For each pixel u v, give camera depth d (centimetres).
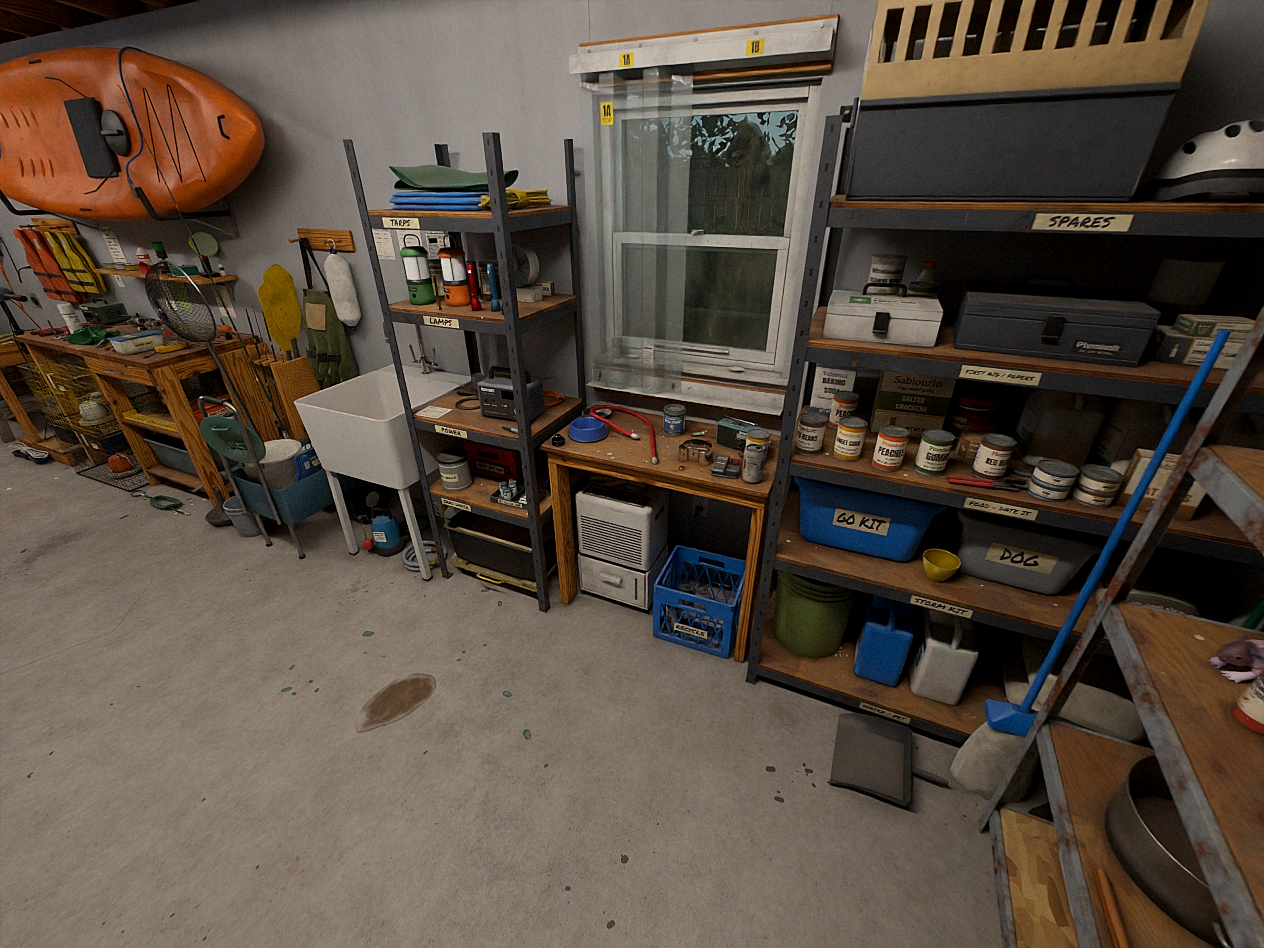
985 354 131.1
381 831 163.1
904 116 115.7
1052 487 136.2
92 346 306.6
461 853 157.6
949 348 135.8
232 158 230.8
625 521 219.3
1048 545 150.3
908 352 134.2
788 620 202.3
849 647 209.4
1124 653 107.6
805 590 190.2
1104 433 146.5
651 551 225.6
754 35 156.3
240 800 171.7
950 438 146.2
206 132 230.0
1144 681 99.4
